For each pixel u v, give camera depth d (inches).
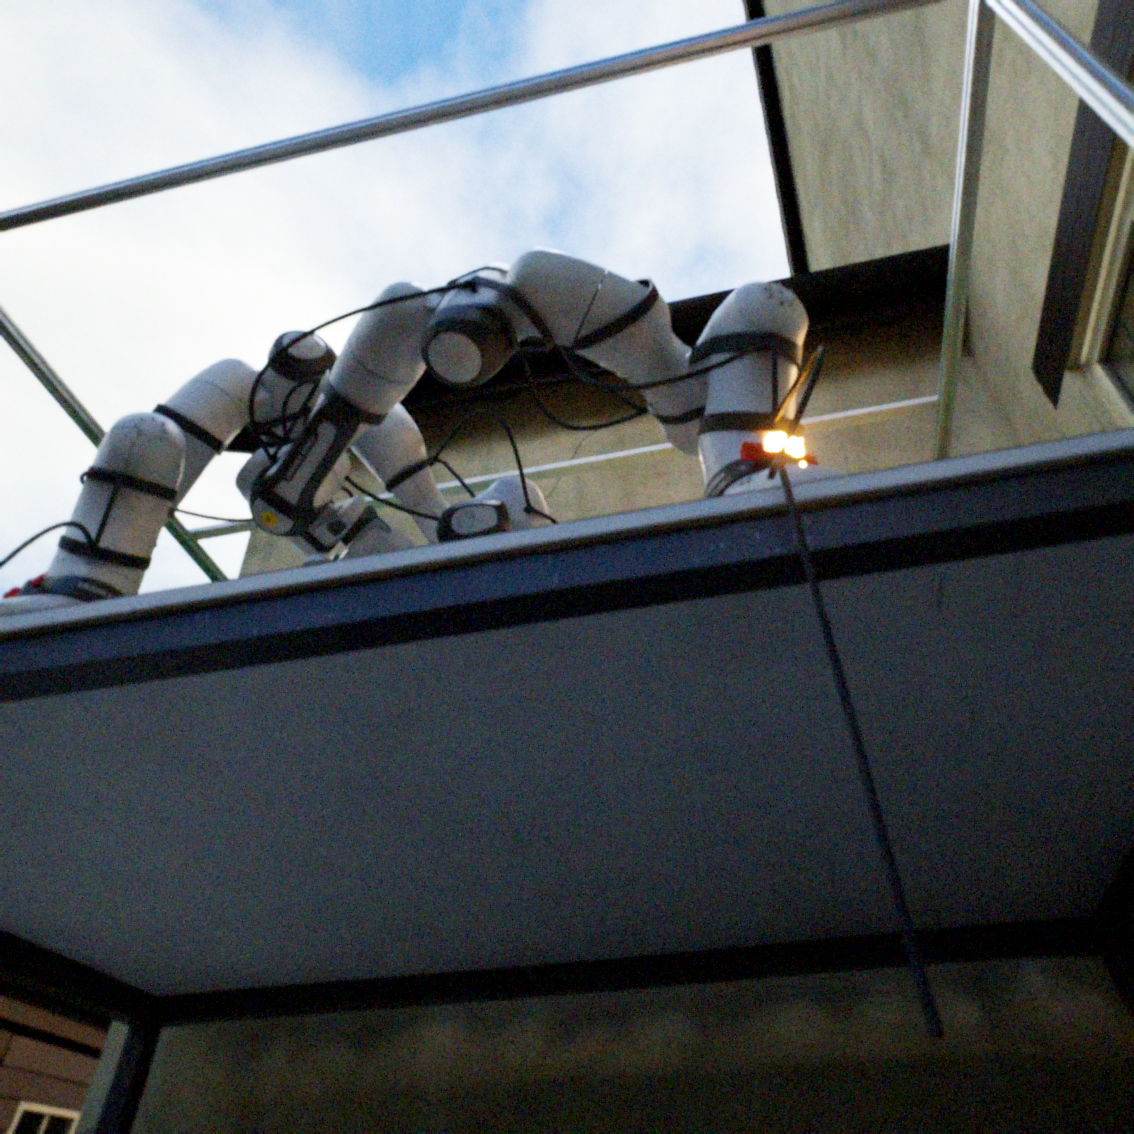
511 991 65.90
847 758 42.97
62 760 41.97
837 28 140.96
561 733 40.73
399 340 45.05
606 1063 65.50
